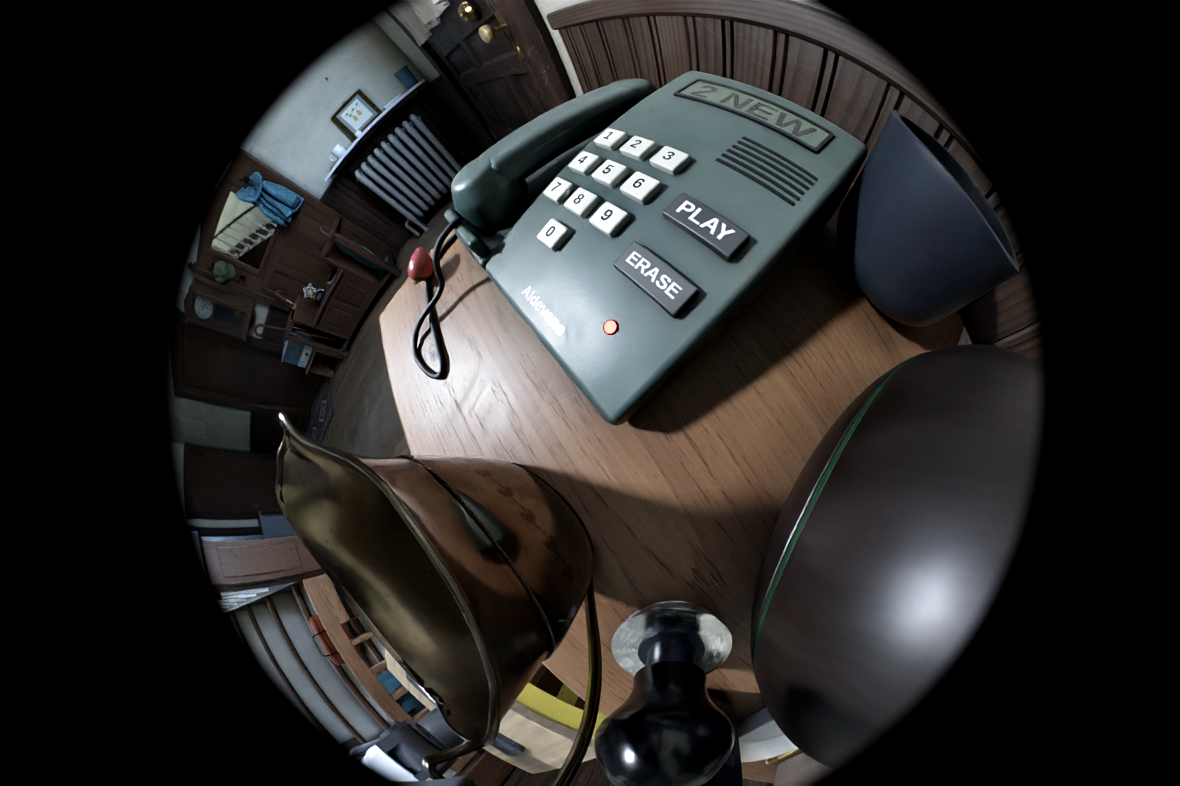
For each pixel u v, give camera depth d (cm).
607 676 9.7
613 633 10.3
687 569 10.2
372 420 127.0
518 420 13.4
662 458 11.4
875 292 7.5
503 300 14.9
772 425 10.4
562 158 13.2
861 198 5.7
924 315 5.5
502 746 9.3
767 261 7.3
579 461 12.3
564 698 27.4
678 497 10.9
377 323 142.0
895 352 8.7
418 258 14.9
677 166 8.0
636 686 5.9
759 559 9.4
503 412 13.7
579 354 10.4
